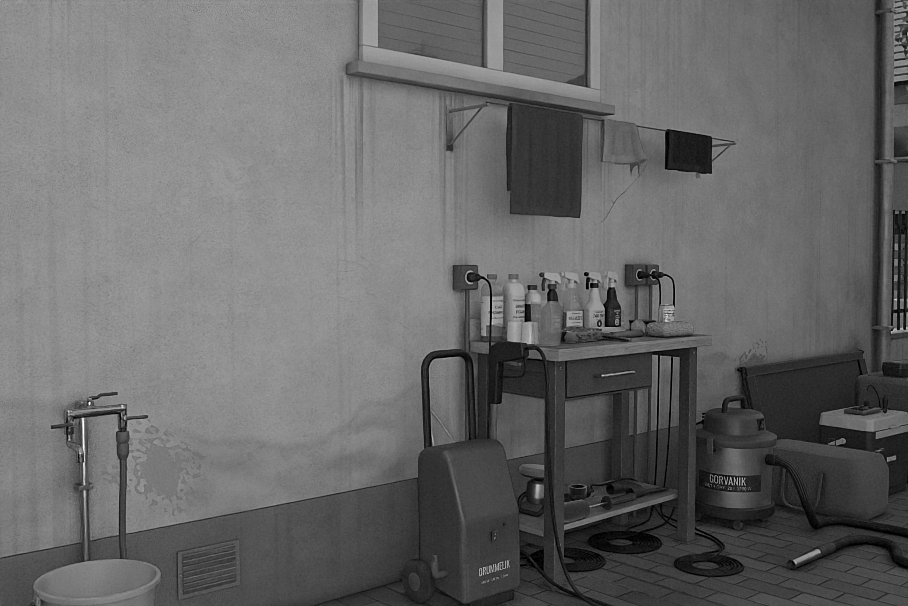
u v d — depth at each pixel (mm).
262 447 2870
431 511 3014
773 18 4795
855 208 5463
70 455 2480
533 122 3334
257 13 2815
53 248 2436
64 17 2436
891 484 4409
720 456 3854
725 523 3955
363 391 3120
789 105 4922
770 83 4789
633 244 4063
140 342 2602
